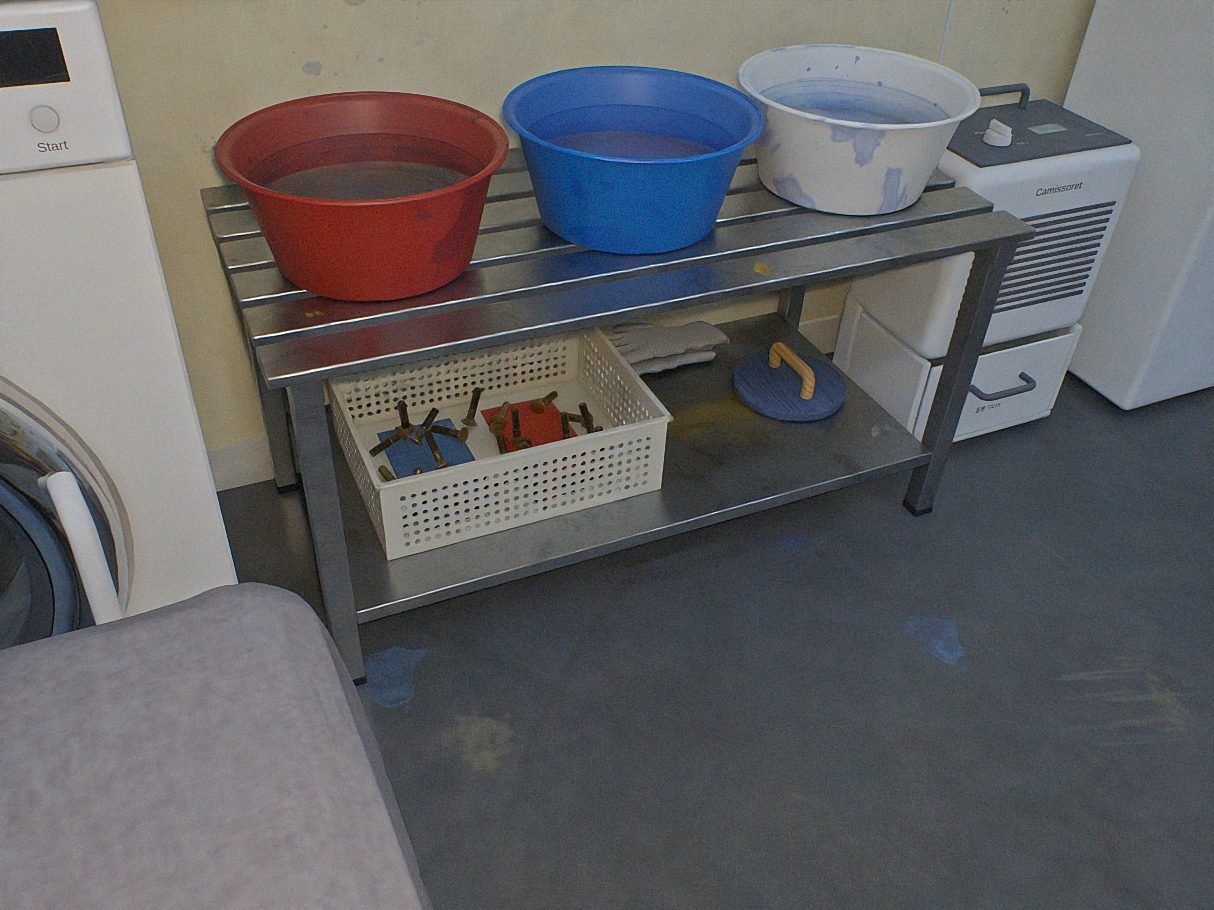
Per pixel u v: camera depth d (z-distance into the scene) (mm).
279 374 964
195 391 1428
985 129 1468
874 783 1184
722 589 1416
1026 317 1562
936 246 1228
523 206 1265
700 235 1199
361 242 1007
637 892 1070
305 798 495
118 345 750
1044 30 1678
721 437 1484
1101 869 1112
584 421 1446
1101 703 1289
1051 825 1151
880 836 1132
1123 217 1677
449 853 1095
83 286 715
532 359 1524
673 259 1174
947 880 1095
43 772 499
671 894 1070
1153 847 1135
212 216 1209
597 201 1124
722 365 1631
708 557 1464
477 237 1196
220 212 1234
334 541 1116
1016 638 1368
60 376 745
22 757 505
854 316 1659
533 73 1364
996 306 1518
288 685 547
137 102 1188
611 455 1436
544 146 1090
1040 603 1420
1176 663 1346
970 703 1280
